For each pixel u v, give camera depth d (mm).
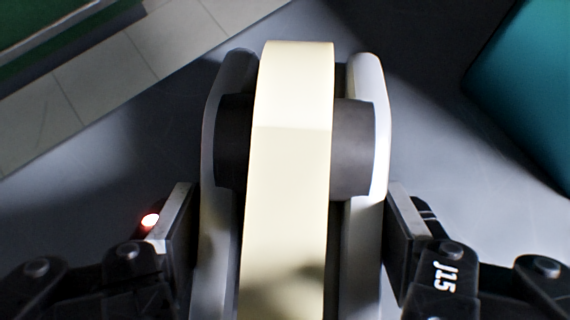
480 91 169
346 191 121
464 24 193
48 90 1469
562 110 140
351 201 124
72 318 91
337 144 116
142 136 180
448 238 109
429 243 98
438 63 186
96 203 170
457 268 89
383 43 191
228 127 118
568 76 130
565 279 85
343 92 159
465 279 86
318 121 100
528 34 134
